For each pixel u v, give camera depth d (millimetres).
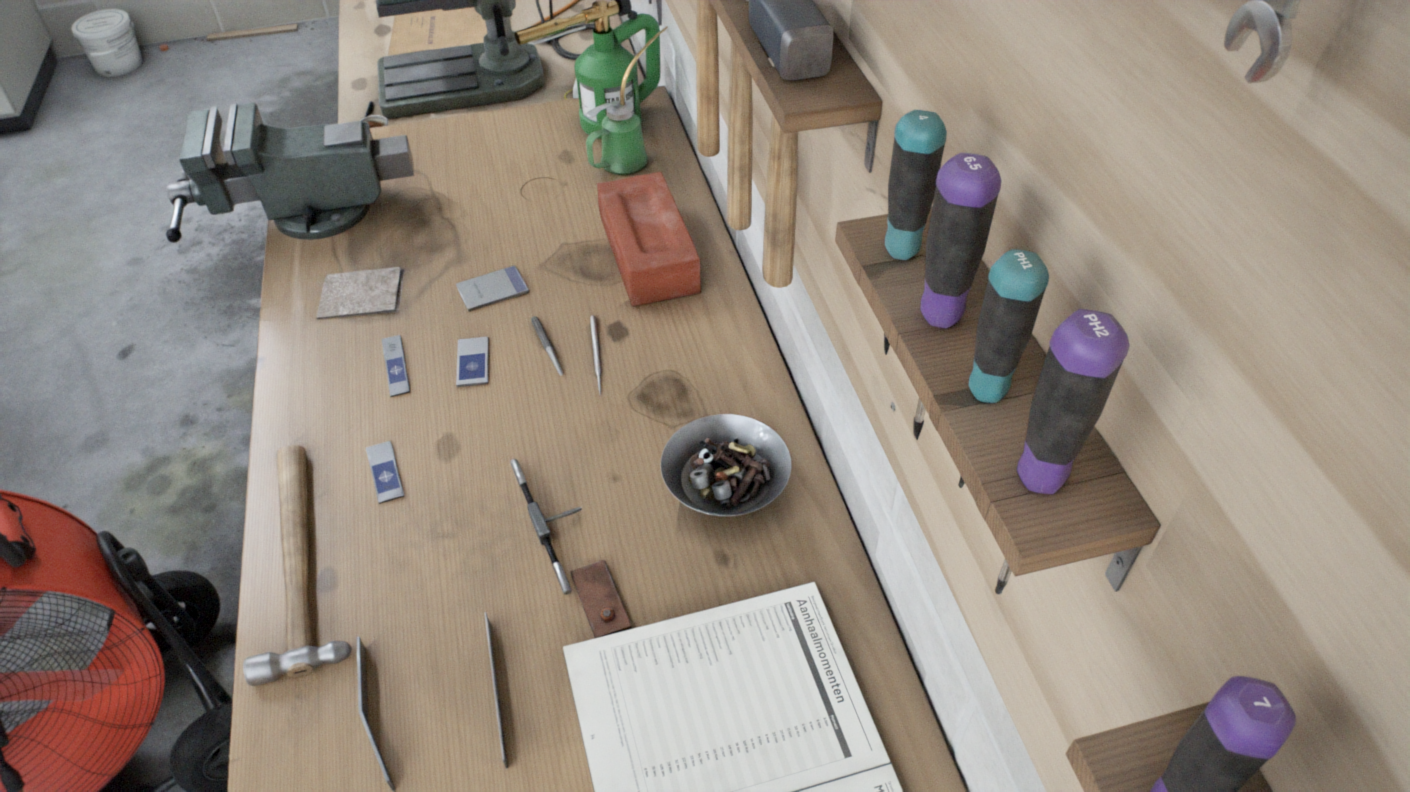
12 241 2987
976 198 506
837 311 936
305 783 951
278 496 1185
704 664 1018
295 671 1015
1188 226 425
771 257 913
